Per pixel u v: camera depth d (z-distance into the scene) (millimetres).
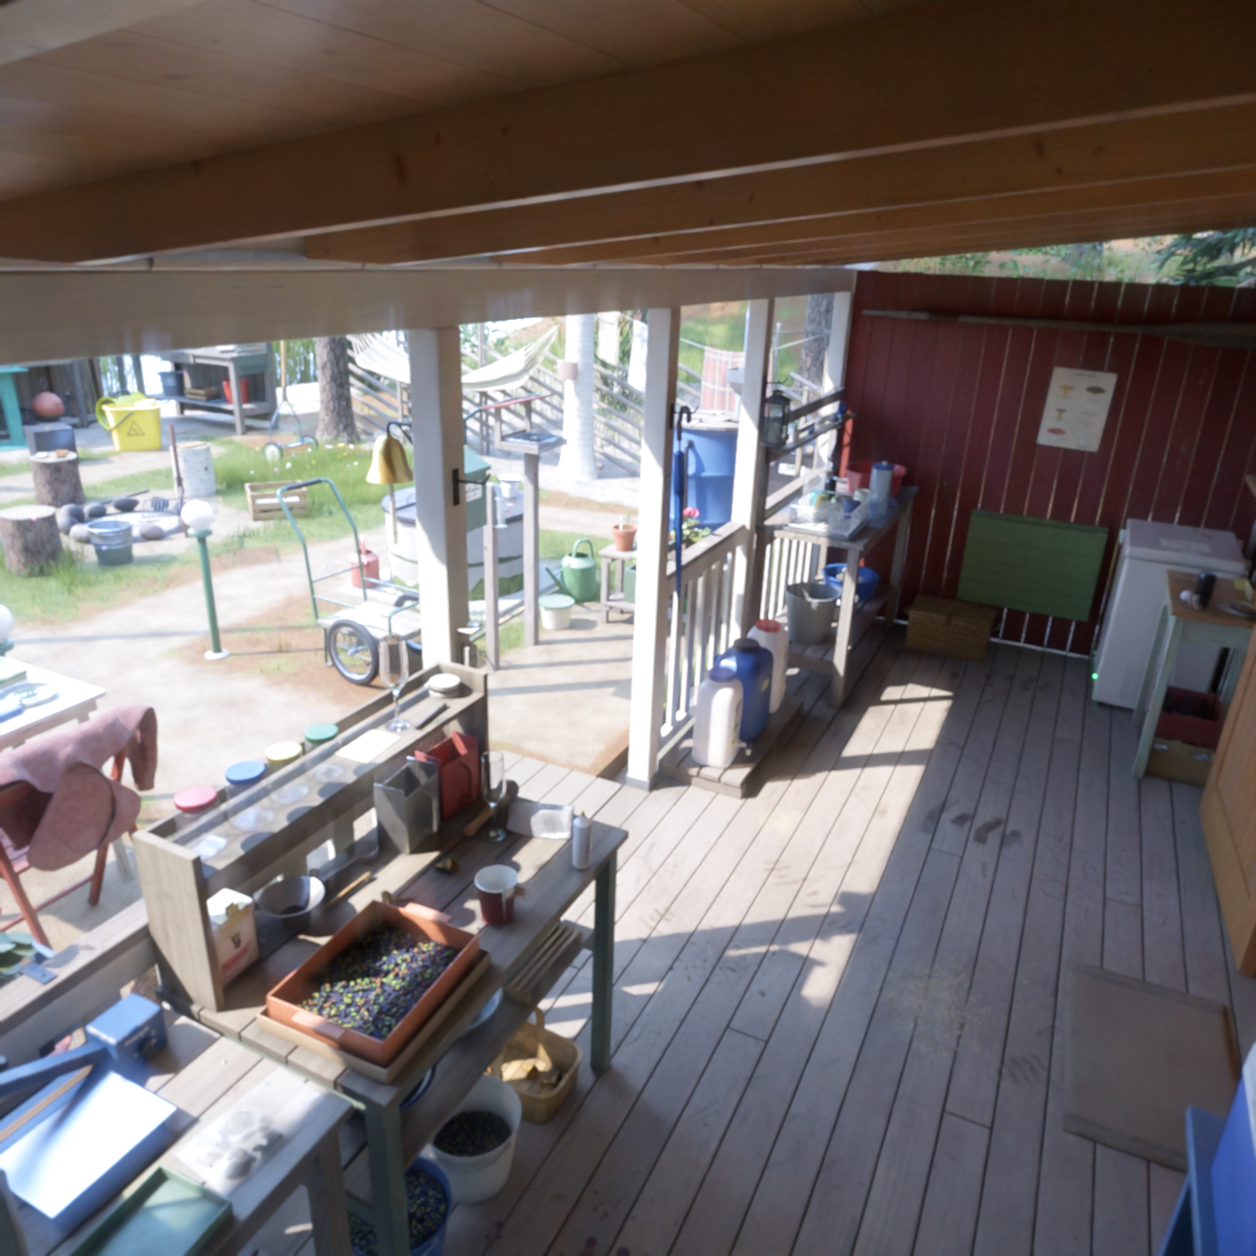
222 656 4915
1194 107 832
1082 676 5106
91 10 379
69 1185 1355
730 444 5356
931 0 855
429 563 2322
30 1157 1394
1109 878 3429
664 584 3594
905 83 896
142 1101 1490
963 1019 2935
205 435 10276
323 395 9955
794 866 3428
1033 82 851
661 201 1792
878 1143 2369
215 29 769
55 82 879
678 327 3246
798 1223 2166
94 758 2557
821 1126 2409
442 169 1140
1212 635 3805
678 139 1005
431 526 2282
